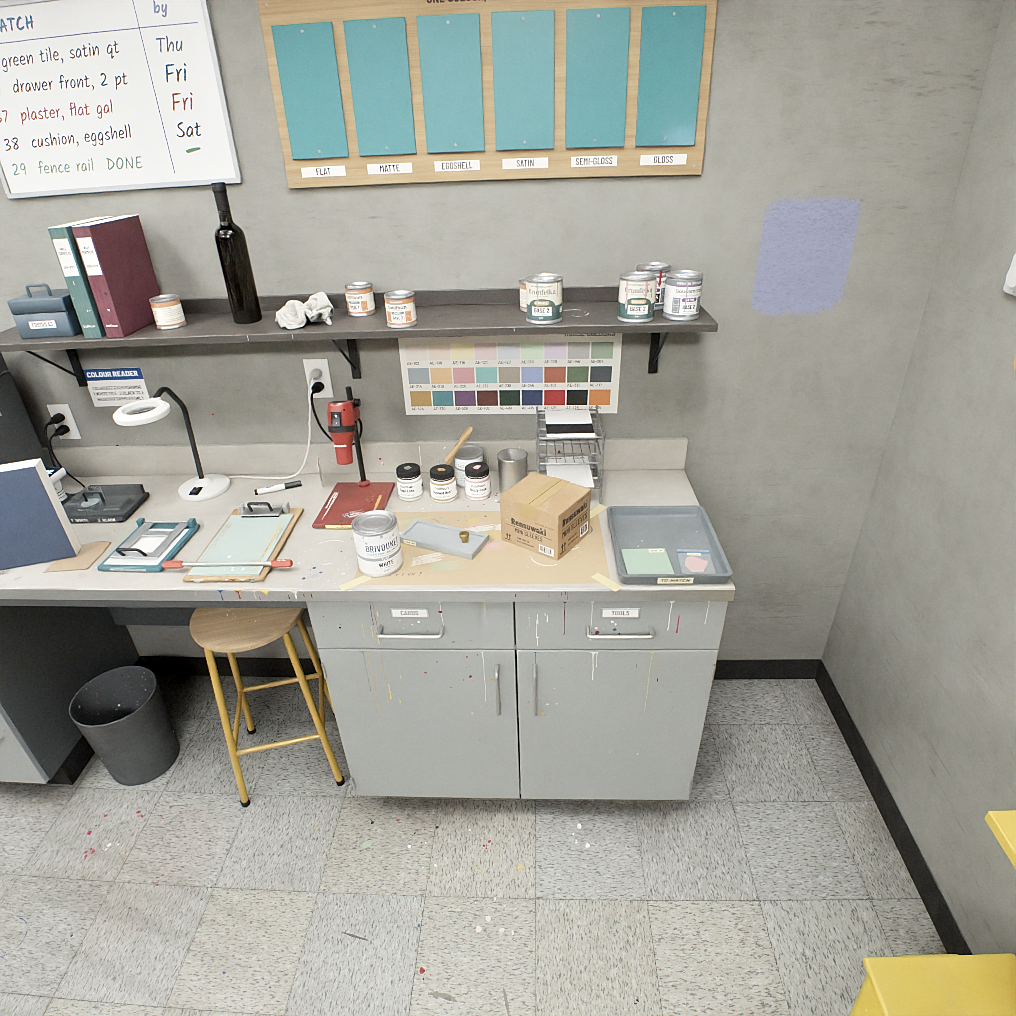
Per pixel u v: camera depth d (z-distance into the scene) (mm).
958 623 1541
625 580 1440
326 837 1892
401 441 1922
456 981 1549
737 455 1912
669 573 1461
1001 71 1338
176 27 1397
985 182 1410
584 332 1492
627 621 1504
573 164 1517
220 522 1743
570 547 1568
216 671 1756
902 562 1791
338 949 1620
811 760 2066
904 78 1402
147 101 1477
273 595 1488
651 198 1560
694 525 1646
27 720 1878
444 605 1500
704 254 1622
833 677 2224
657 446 1886
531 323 1513
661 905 1691
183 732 2248
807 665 2337
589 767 1786
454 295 1688
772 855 1797
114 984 1548
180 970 1578
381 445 1919
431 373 1815
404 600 1479
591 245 1623
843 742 2121
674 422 1866
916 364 1710
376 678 1635
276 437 1940
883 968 1187
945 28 1347
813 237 1589
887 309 1672
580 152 1503
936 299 1612
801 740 2136
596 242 1619
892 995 1146
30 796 2026
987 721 1431
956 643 1548
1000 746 1386
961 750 1523
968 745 1497
